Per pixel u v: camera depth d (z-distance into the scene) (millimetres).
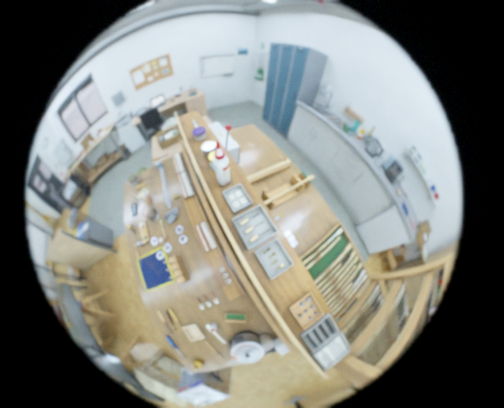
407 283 576
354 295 491
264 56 1769
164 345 794
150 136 2537
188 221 749
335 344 205
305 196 831
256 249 397
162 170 922
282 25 816
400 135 683
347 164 1367
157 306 499
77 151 1215
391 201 887
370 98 823
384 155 1075
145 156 2198
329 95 1400
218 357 376
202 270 627
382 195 1001
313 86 1412
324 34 538
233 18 834
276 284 346
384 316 204
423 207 572
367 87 748
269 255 385
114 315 750
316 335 237
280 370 674
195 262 645
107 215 1578
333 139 1391
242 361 301
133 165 2097
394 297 229
